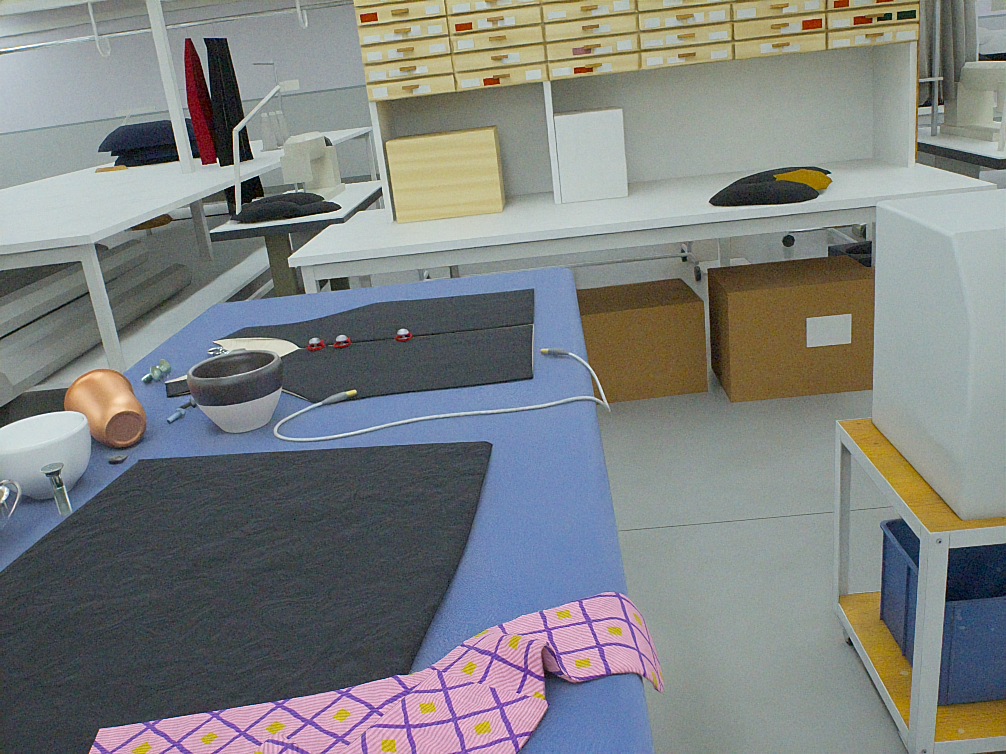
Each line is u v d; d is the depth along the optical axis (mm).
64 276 3796
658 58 3162
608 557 681
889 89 3382
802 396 3266
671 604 2136
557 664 536
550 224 2969
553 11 3126
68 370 3372
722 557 2306
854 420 1771
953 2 3716
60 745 525
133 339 3717
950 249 1313
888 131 3438
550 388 1042
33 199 4784
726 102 3592
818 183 2943
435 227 3183
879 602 1866
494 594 647
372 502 786
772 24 3100
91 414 995
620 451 2997
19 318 3410
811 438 2919
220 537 757
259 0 11480
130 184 4922
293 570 693
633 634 590
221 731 517
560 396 1014
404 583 654
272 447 966
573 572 662
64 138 12148
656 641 2008
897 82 3297
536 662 528
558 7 3121
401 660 565
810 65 3533
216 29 11616
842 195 2882
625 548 2405
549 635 587
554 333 1251
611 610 606
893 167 3333
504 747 489
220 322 1544
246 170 4839
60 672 597
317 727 509
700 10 3107
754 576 2206
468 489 787
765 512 2498
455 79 3241
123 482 890
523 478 823
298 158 3873
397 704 523
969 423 1318
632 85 3584
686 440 3019
